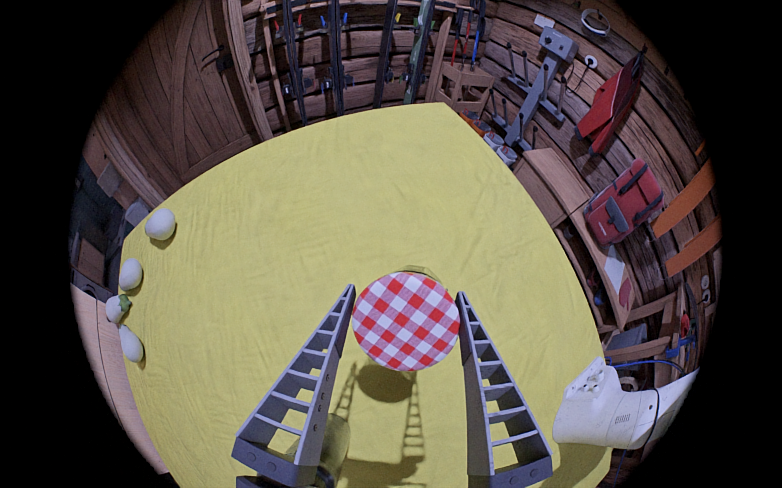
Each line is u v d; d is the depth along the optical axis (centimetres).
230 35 40.9
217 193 36.7
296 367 9.0
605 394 16.8
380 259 34.2
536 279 35.2
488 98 140.3
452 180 42.7
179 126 69.0
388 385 26.3
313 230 35.2
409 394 25.9
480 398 7.5
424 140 47.5
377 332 13.4
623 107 39.1
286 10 39.0
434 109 54.9
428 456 21.2
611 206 61.4
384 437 22.5
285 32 49.6
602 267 74.5
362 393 25.5
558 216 96.3
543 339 30.4
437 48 101.9
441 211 39.1
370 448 21.4
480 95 146.1
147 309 22.3
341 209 37.3
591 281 85.9
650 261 56.9
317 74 94.7
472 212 39.8
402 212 38.2
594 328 31.4
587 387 22.2
